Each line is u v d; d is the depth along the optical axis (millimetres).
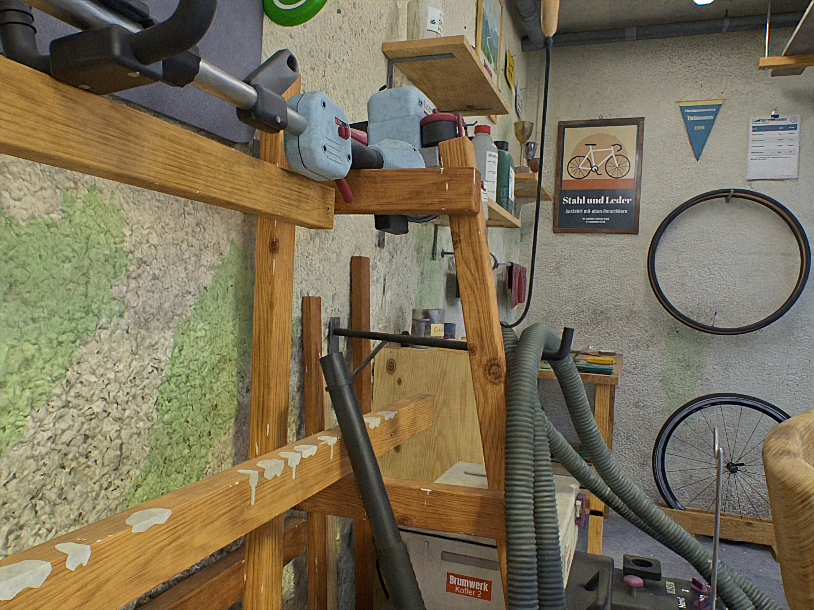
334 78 1258
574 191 3243
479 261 881
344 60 1297
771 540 2776
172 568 547
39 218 653
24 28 498
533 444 883
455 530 840
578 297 3244
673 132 3097
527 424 817
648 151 3135
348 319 1377
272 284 943
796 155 2903
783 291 2925
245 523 650
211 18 447
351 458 841
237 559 952
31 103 453
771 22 2830
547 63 953
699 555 1090
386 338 1193
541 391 3301
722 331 2922
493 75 2526
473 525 834
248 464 694
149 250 800
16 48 492
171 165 592
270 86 683
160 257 822
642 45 3149
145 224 792
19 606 409
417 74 1608
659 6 2895
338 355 865
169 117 817
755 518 2859
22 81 446
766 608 1133
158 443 836
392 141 1019
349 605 1458
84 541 468
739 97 2998
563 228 3256
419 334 1541
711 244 3033
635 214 3135
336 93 1271
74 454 710
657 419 3105
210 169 646
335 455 844
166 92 800
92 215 715
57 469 693
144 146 558
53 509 686
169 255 839
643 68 3147
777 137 2930
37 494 666
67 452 702
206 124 877
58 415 690
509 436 818
